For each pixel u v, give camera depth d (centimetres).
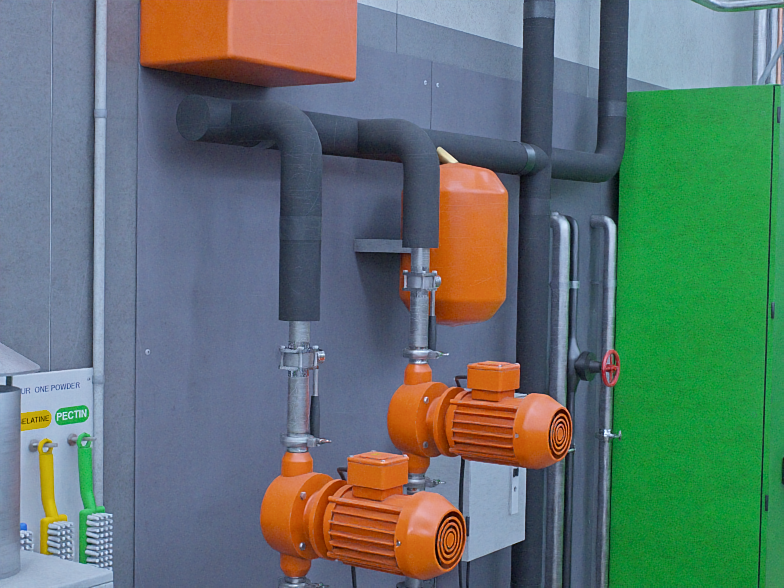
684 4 474.1
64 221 233.3
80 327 237.5
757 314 395.3
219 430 270.0
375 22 311.5
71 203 234.5
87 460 232.4
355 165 306.4
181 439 260.5
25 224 226.0
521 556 360.5
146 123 248.8
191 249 260.7
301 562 242.8
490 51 357.9
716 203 401.9
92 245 239.1
